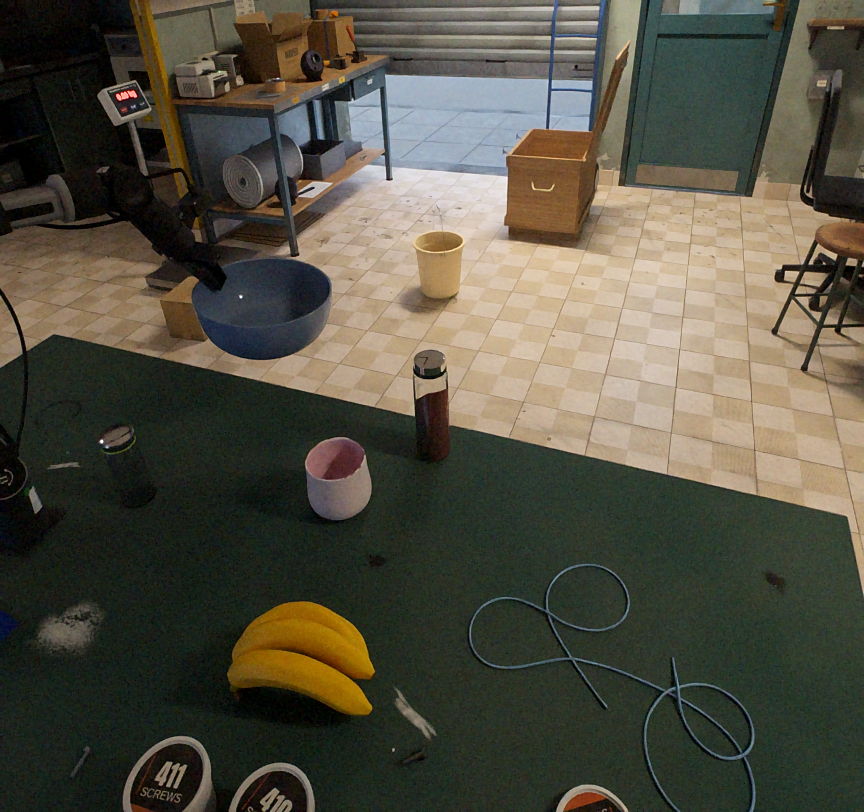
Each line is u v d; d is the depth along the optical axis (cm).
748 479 215.3
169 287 345.0
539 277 345.3
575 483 98.5
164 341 308.5
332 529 93.2
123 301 345.4
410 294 336.2
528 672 74.0
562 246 376.8
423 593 83.5
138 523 96.1
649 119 428.5
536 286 336.9
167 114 359.6
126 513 97.9
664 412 246.5
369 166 523.7
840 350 275.2
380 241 395.7
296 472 103.5
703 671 73.1
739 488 212.2
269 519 95.4
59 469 106.9
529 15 413.6
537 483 98.9
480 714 70.4
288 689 66.8
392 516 94.8
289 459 106.2
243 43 374.8
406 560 88.0
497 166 507.8
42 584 87.7
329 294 103.4
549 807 62.7
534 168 362.1
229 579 86.8
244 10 401.0
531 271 351.7
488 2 419.1
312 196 399.8
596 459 102.7
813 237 370.8
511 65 433.6
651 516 92.4
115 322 326.5
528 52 425.6
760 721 68.3
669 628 77.7
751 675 72.5
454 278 323.7
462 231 402.5
